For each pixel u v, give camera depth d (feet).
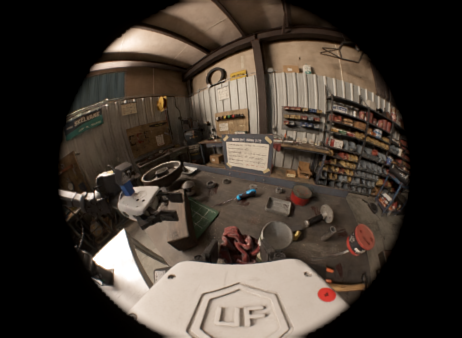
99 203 0.272
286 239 0.456
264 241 0.331
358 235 0.384
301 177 5.560
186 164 3.140
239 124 7.238
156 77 4.423
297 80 3.781
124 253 0.500
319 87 3.258
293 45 2.368
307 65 2.815
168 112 6.621
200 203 1.617
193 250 0.884
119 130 3.381
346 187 4.025
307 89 3.757
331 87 2.764
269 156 1.719
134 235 2.854
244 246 0.351
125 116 3.475
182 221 0.957
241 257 0.336
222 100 6.853
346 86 2.008
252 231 1.108
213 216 1.358
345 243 0.530
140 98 3.964
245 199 1.664
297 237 0.847
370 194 2.719
